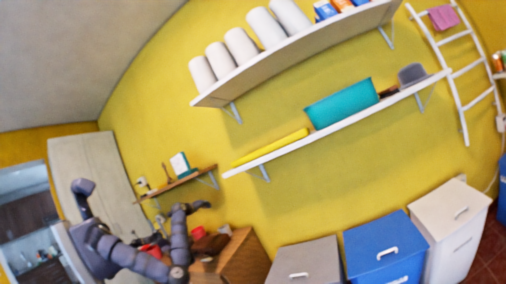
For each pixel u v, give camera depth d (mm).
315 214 862
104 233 416
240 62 649
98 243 383
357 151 735
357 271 475
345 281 686
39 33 340
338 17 449
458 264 240
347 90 517
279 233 963
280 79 823
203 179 1109
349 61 675
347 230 766
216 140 1021
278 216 948
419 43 482
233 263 733
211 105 855
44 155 959
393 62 581
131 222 1324
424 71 402
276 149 657
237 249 802
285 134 862
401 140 632
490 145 308
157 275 405
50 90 781
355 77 680
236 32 626
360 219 765
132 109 1324
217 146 1025
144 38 1088
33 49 378
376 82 641
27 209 1222
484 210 188
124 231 1217
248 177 980
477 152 382
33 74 513
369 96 491
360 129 714
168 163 1220
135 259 409
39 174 1558
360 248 586
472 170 411
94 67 999
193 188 1159
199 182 1127
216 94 745
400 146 638
